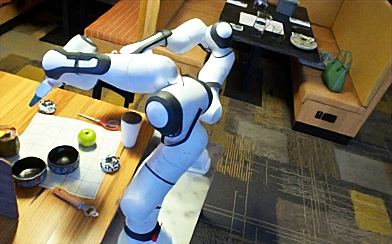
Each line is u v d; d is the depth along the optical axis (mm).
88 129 1422
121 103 2936
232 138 2880
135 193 968
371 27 3112
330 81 2998
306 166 2796
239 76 3759
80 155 1392
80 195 1240
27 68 3048
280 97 3601
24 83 1685
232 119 3099
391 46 2636
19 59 3132
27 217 1129
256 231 2180
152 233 1167
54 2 4204
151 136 1596
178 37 1422
